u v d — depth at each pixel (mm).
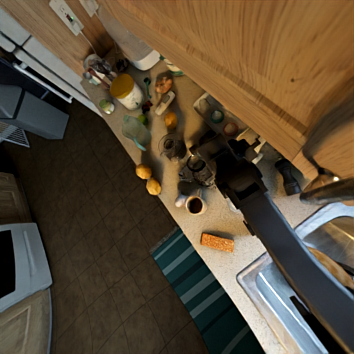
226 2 128
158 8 217
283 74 133
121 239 1856
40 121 2245
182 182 796
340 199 101
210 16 150
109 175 2107
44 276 1954
